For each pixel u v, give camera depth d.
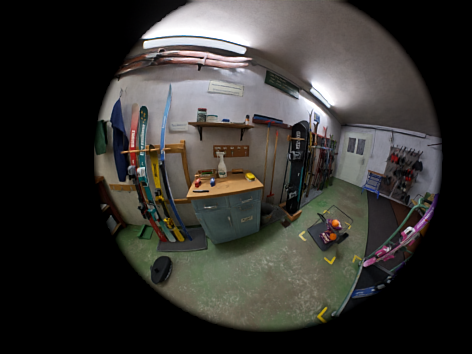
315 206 1.493
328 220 0.844
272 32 0.323
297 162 1.181
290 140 1.285
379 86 0.422
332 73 0.693
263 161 1.162
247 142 0.983
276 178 1.368
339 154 2.908
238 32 0.302
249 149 1.017
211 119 0.607
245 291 0.226
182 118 0.555
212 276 0.285
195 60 0.379
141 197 0.283
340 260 0.417
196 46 0.310
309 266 0.462
